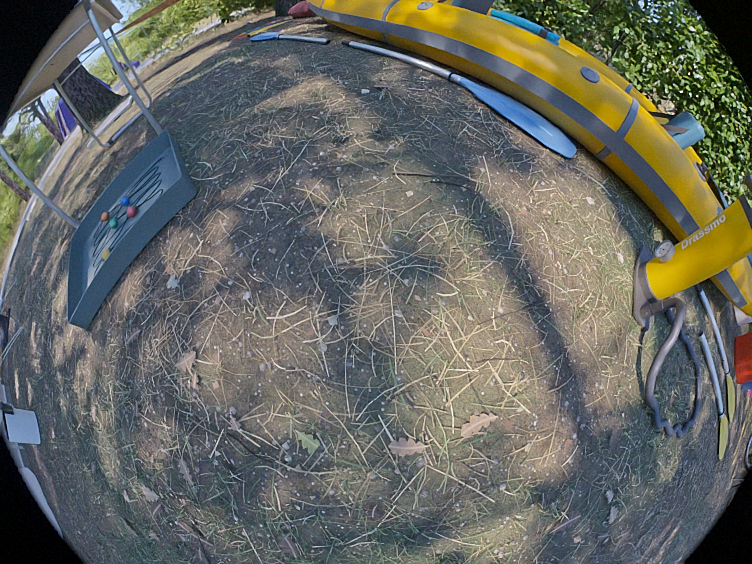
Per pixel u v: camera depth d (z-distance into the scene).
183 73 0.933
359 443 0.282
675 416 0.238
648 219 0.458
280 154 0.473
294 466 0.264
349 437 0.285
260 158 0.471
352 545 0.211
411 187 0.436
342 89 0.589
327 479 0.259
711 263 0.152
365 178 0.442
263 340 0.330
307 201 0.421
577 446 0.259
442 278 0.367
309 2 0.809
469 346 0.332
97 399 0.246
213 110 0.593
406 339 0.336
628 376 0.299
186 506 0.204
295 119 0.527
